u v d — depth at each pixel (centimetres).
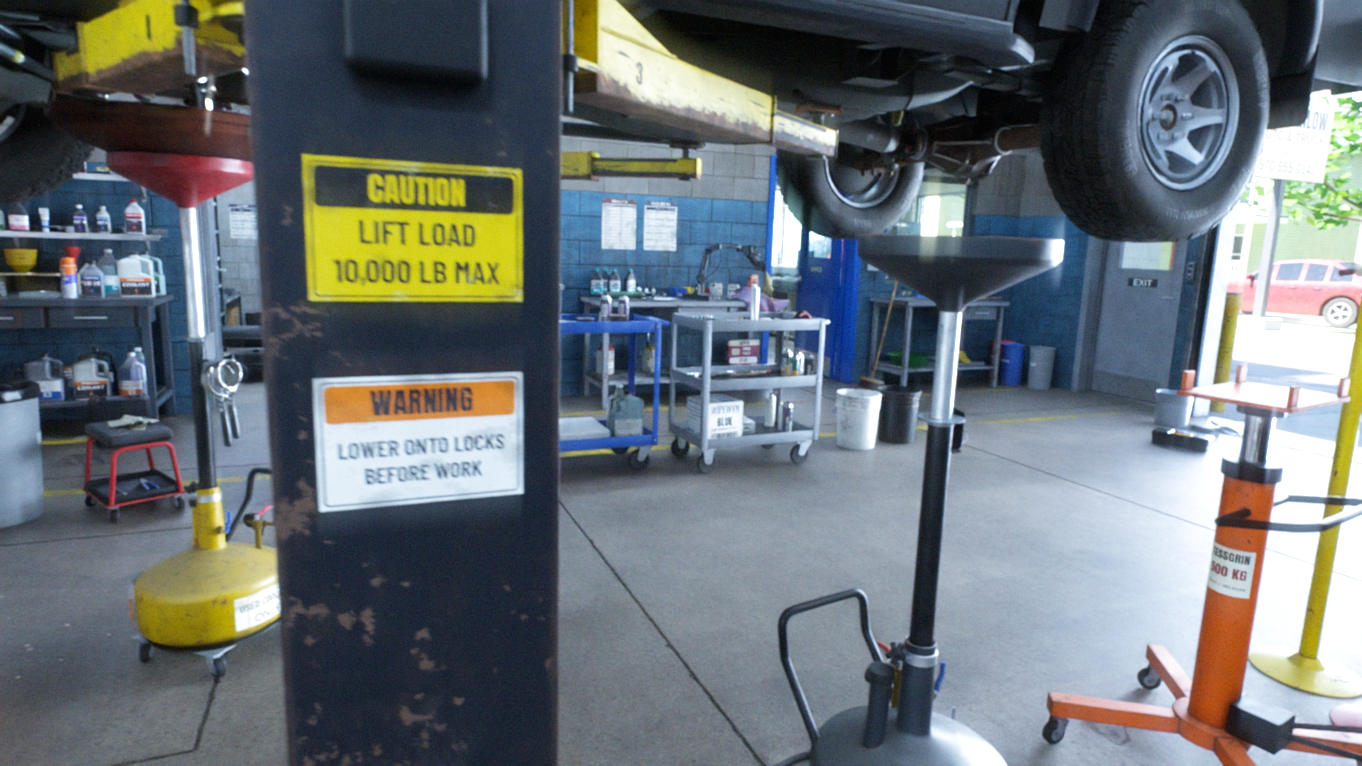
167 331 547.8
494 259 95.0
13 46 236.4
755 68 227.6
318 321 88.7
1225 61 246.4
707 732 214.8
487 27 90.4
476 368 96.5
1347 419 241.3
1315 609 251.5
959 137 318.8
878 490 437.6
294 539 91.6
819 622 280.3
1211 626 199.6
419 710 101.0
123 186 529.4
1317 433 623.8
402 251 90.8
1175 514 412.7
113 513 351.7
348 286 89.2
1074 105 235.8
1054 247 133.9
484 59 87.0
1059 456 525.4
